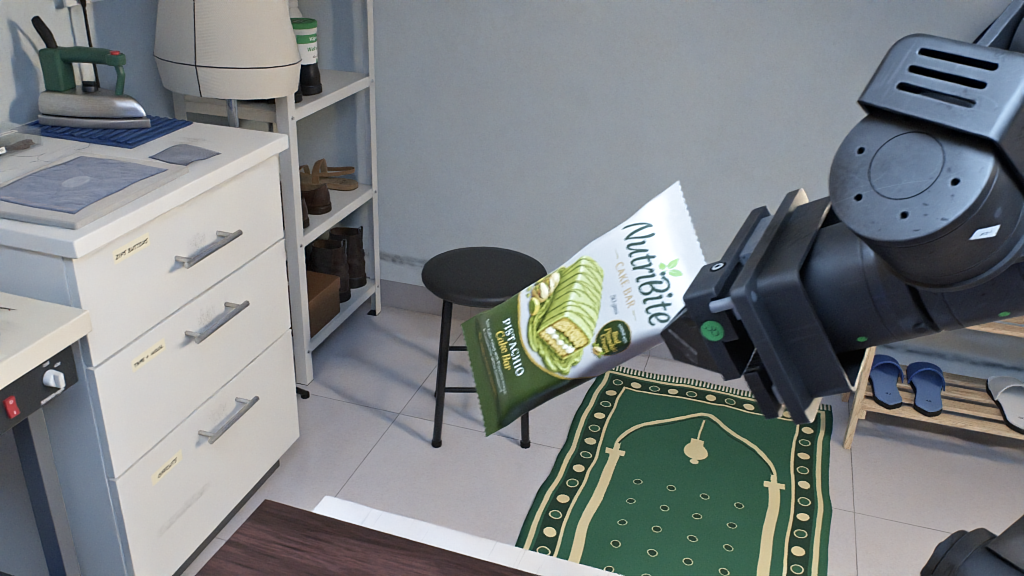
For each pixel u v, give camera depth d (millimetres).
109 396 1474
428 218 2839
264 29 1886
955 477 2281
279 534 837
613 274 468
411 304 2995
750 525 2081
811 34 2270
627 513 2106
